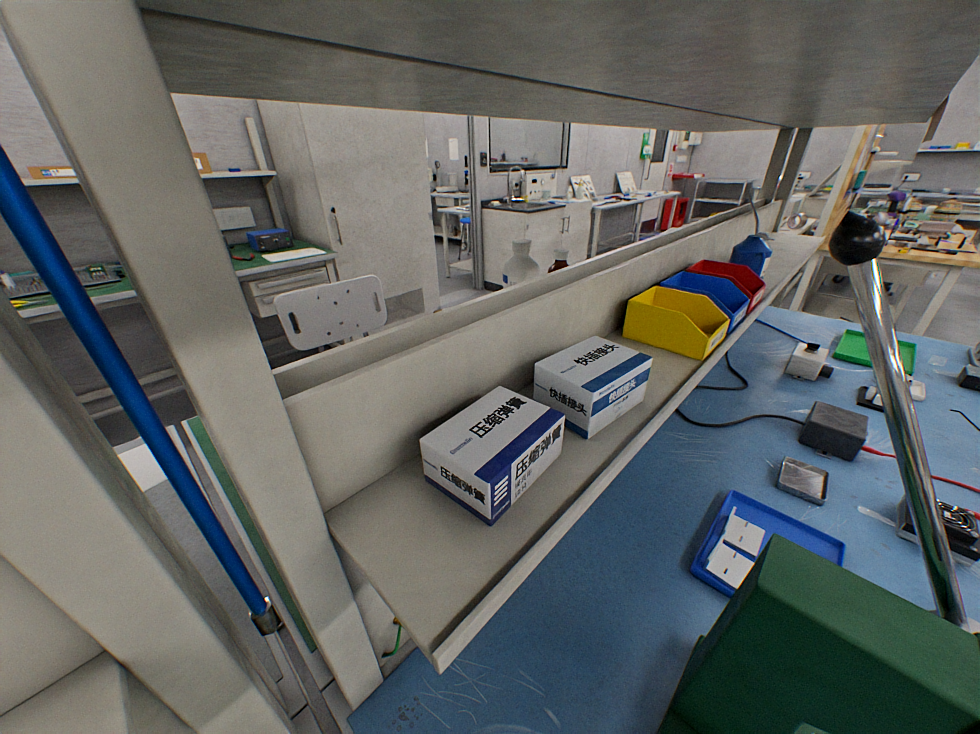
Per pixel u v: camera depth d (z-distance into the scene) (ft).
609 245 18.227
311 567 1.000
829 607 0.829
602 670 1.470
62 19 0.443
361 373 0.971
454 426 1.088
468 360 1.254
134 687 0.815
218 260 0.630
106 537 0.646
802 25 0.687
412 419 1.156
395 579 0.864
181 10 0.574
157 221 0.560
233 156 7.533
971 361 3.514
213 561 1.889
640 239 21.599
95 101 0.481
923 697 0.719
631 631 1.588
